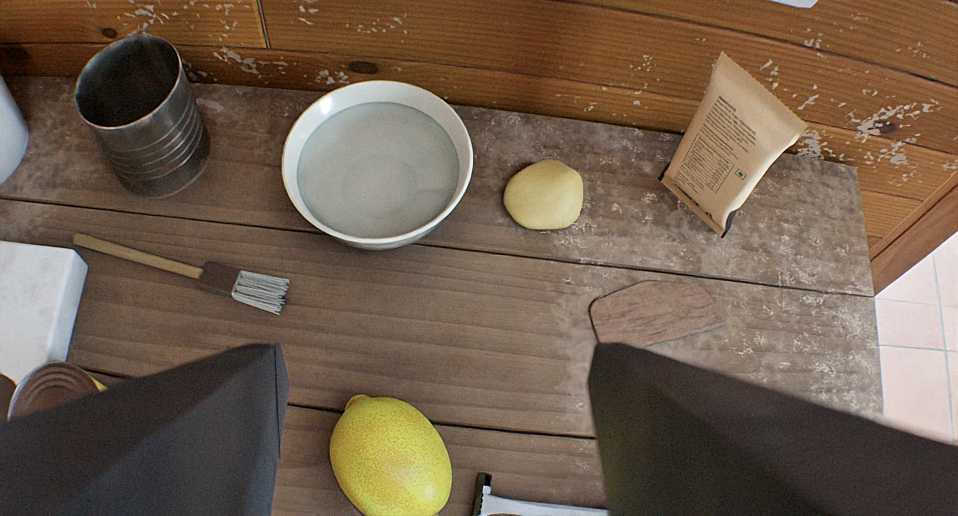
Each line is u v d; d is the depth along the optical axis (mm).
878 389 579
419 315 574
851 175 667
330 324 564
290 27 580
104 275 562
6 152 568
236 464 90
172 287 564
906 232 1005
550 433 546
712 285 605
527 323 578
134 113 606
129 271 565
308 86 653
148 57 556
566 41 574
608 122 668
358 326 566
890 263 1102
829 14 503
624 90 625
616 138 656
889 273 1136
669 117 651
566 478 532
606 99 638
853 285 618
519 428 544
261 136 627
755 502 57
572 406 554
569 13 544
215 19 572
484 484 518
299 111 640
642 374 95
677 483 78
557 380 562
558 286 593
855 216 648
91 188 593
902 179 690
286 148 551
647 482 90
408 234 530
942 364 1469
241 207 597
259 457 102
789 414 72
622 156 649
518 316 580
